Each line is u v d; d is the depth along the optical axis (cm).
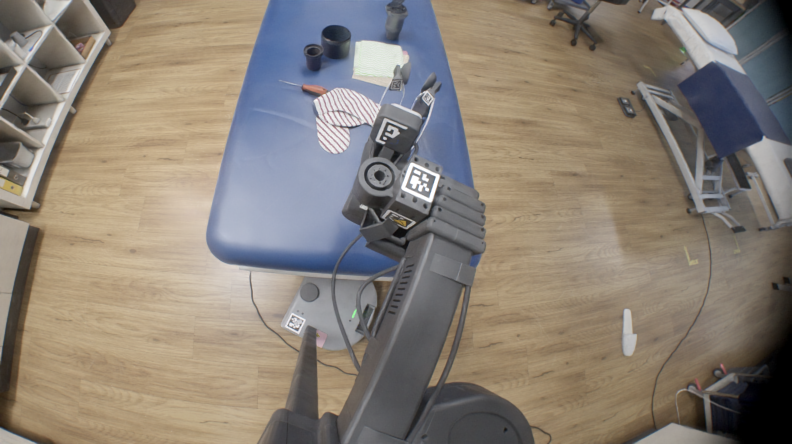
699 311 102.9
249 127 66.7
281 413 20.0
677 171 144.8
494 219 128.4
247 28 180.4
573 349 101.7
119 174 134.3
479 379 99.2
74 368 95.1
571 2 207.6
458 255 21.4
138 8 196.1
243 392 97.3
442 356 103.8
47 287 108.6
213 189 132.1
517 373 99.3
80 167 135.6
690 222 127.7
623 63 191.9
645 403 86.4
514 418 16.2
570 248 122.1
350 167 62.8
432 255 21.4
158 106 152.3
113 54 172.7
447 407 16.9
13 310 98.5
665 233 124.7
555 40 193.5
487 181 136.7
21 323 100.1
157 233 122.6
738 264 113.1
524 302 112.0
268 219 57.8
